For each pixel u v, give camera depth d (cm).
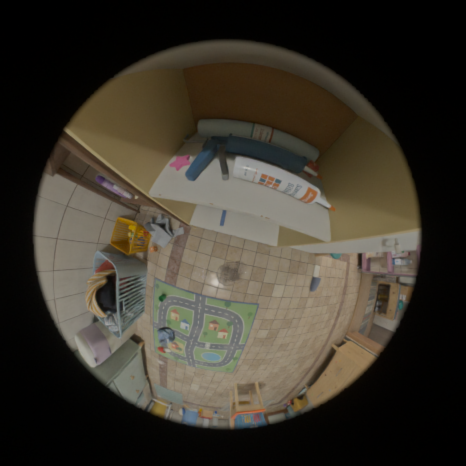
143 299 45.3
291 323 46.0
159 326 42.9
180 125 16.2
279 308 49.4
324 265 55.6
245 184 18.5
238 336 44.2
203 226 48.2
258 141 15.2
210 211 50.0
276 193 18.3
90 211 22.7
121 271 30.1
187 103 12.4
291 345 40.3
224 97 11.5
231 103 13.1
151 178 17.1
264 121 16.7
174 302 48.6
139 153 11.0
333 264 55.7
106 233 36.2
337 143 10.9
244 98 11.1
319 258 56.9
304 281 53.4
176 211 33.4
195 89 8.8
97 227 29.0
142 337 38.1
